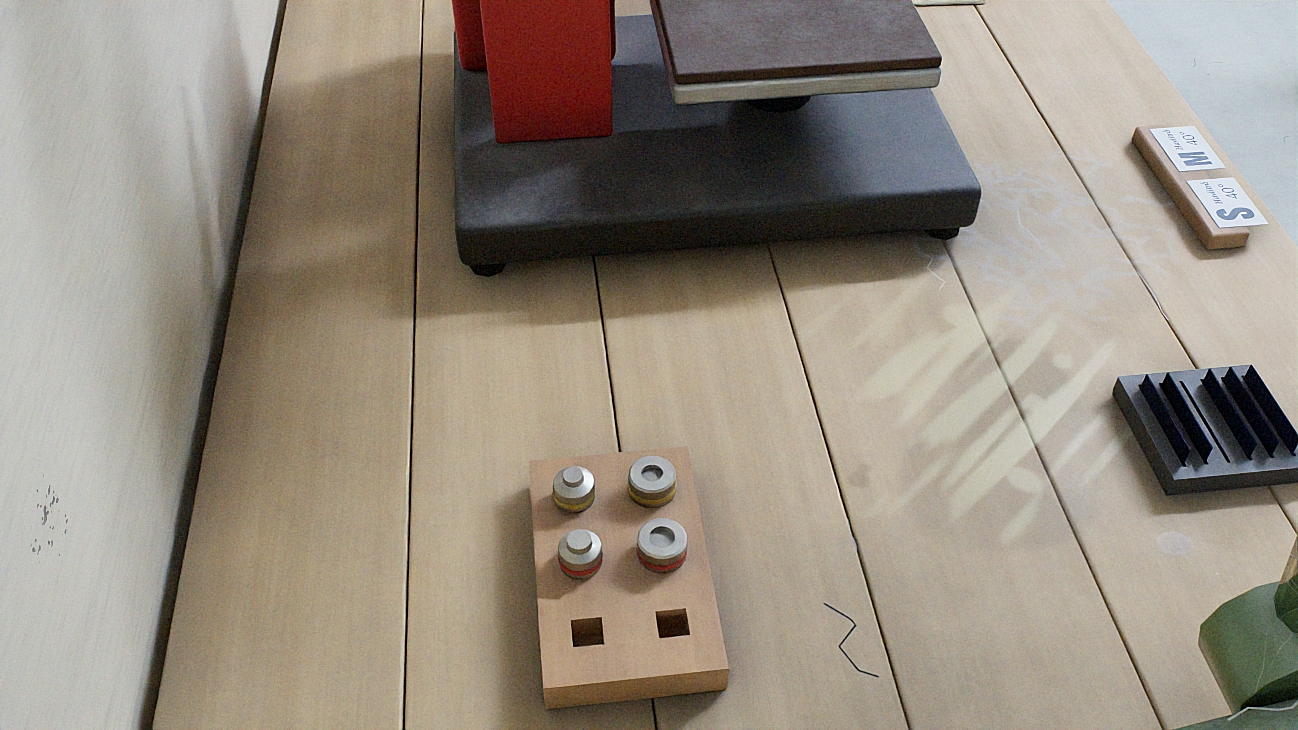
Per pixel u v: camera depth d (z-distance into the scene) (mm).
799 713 493
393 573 541
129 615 499
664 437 598
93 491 472
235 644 515
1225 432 582
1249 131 2299
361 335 649
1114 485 576
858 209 673
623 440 596
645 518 540
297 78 827
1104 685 501
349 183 744
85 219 488
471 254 663
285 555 548
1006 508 566
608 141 706
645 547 514
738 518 562
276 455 590
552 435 599
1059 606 528
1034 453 590
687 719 491
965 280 680
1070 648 514
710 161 692
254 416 608
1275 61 2474
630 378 626
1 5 426
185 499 586
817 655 511
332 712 493
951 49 853
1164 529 558
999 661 509
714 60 648
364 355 638
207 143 681
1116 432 600
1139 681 503
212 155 689
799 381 624
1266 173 2205
